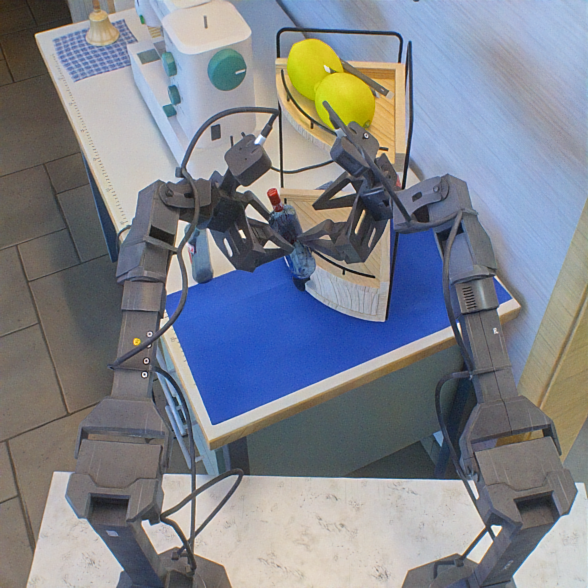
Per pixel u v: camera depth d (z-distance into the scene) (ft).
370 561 3.962
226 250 3.239
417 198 2.985
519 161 4.112
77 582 3.913
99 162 5.220
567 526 4.064
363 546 4.010
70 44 6.067
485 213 4.594
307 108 3.732
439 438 6.383
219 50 4.414
